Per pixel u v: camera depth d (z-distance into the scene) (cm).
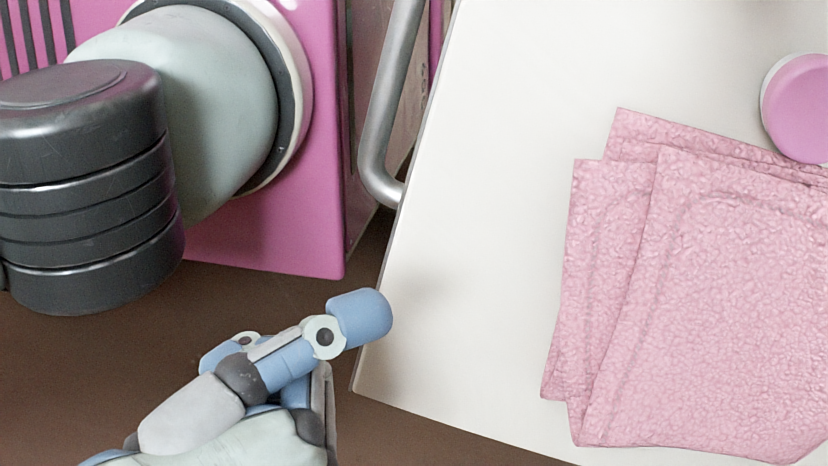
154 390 76.1
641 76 24.4
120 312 85.1
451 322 31.5
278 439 18.9
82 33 57.5
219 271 97.9
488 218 28.5
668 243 25.0
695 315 26.3
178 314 88.1
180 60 43.0
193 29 45.4
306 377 21.4
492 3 24.3
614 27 23.7
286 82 51.3
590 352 28.6
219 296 93.4
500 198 28.0
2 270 36.5
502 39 24.9
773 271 24.5
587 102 25.3
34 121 31.9
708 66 23.6
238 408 19.2
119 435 69.2
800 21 21.9
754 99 23.7
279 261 64.7
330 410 22.5
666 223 24.6
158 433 18.2
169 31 43.7
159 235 39.7
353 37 59.3
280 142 53.8
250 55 48.6
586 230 25.9
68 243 35.1
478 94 26.1
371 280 105.9
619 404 28.8
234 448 18.4
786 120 21.5
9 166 32.4
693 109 24.5
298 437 19.2
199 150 46.4
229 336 87.4
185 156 45.7
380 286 31.5
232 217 63.5
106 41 43.0
